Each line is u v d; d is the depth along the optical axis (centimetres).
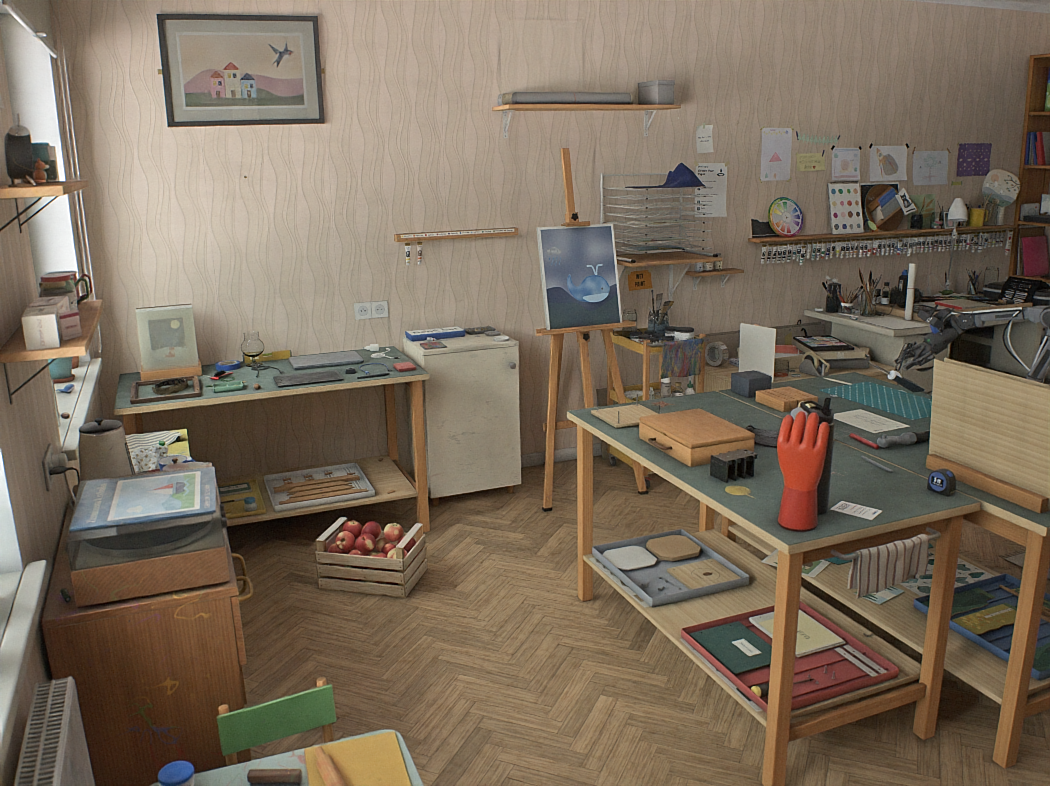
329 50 410.9
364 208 434.2
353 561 355.4
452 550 396.3
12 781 150.8
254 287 423.7
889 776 245.2
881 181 546.5
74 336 199.9
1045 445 229.2
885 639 315.0
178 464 250.9
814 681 256.4
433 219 448.2
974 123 563.8
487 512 437.3
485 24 434.6
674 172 462.2
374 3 413.2
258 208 415.9
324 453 455.7
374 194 434.4
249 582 230.1
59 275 218.1
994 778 242.2
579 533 343.4
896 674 256.6
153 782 207.8
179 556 198.8
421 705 284.4
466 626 332.1
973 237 569.9
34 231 363.8
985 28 549.6
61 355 189.2
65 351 189.3
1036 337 525.0
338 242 433.4
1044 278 582.9
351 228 434.1
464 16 430.0
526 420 494.1
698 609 300.2
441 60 430.9
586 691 290.0
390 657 312.3
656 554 337.8
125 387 383.2
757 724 270.5
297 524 427.5
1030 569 231.6
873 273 560.9
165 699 204.2
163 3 380.7
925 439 287.9
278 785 180.2
